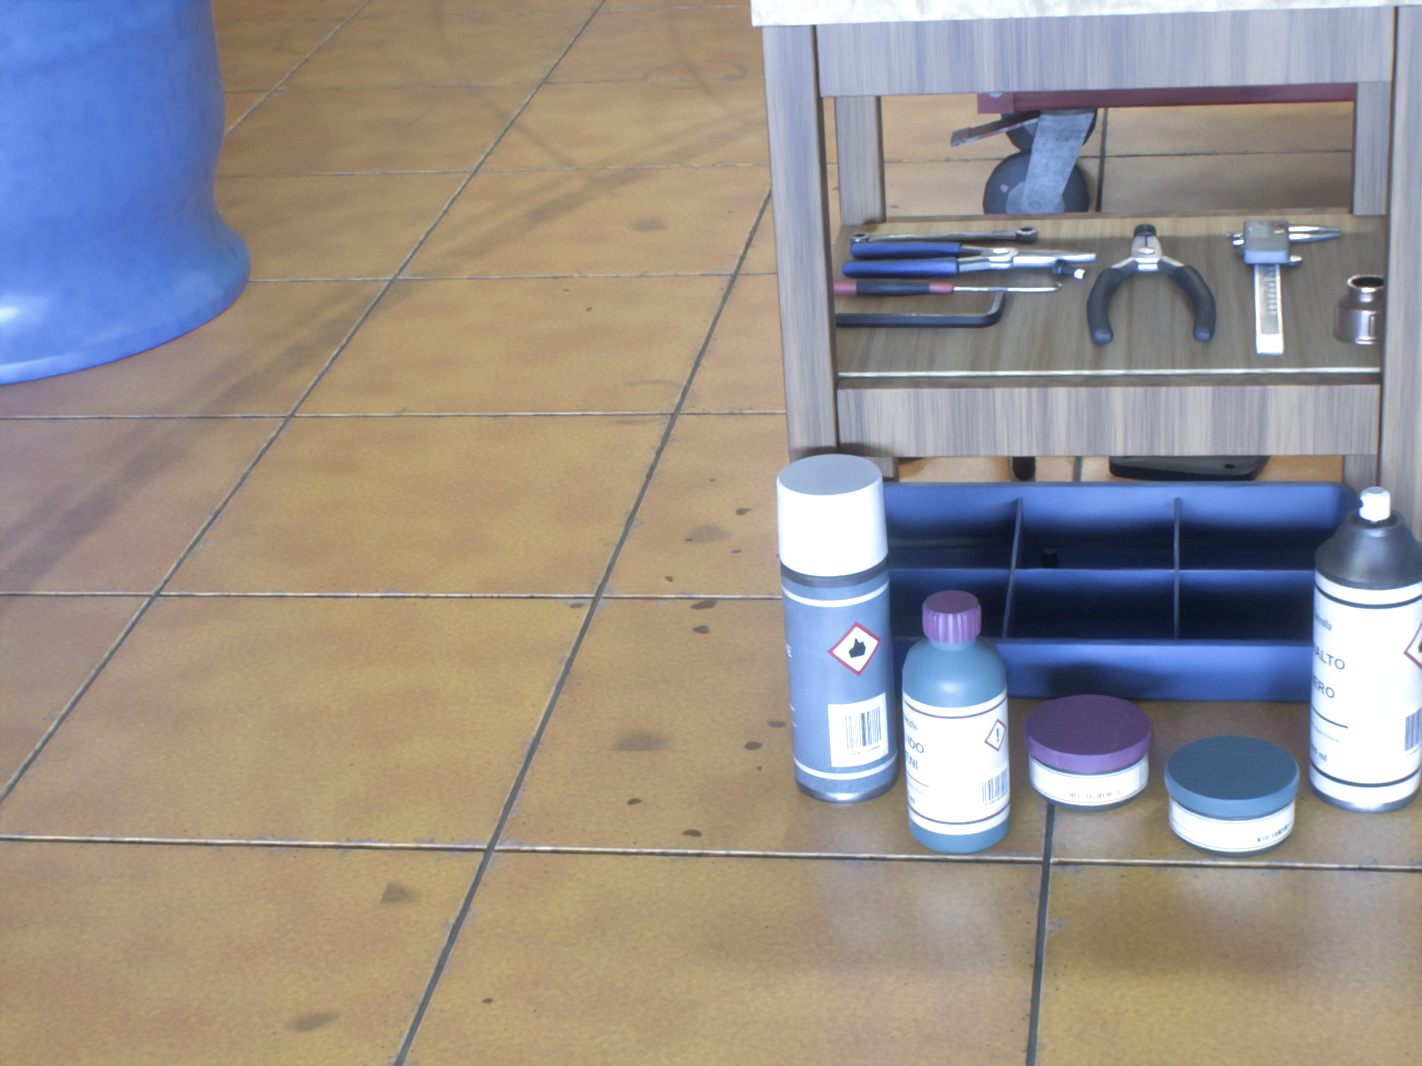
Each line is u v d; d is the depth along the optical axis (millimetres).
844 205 1849
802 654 1582
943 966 1454
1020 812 1592
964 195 2652
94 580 1984
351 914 1545
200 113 2431
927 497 1914
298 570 1974
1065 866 1535
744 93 3043
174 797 1683
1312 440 1556
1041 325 1653
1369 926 1459
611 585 1912
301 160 2931
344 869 1590
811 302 1561
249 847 1621
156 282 2436
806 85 1504
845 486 1540
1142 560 1877
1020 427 1581
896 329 1666
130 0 2316
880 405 1589
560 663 1809
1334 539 1522
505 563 1959
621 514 2022
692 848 1583
